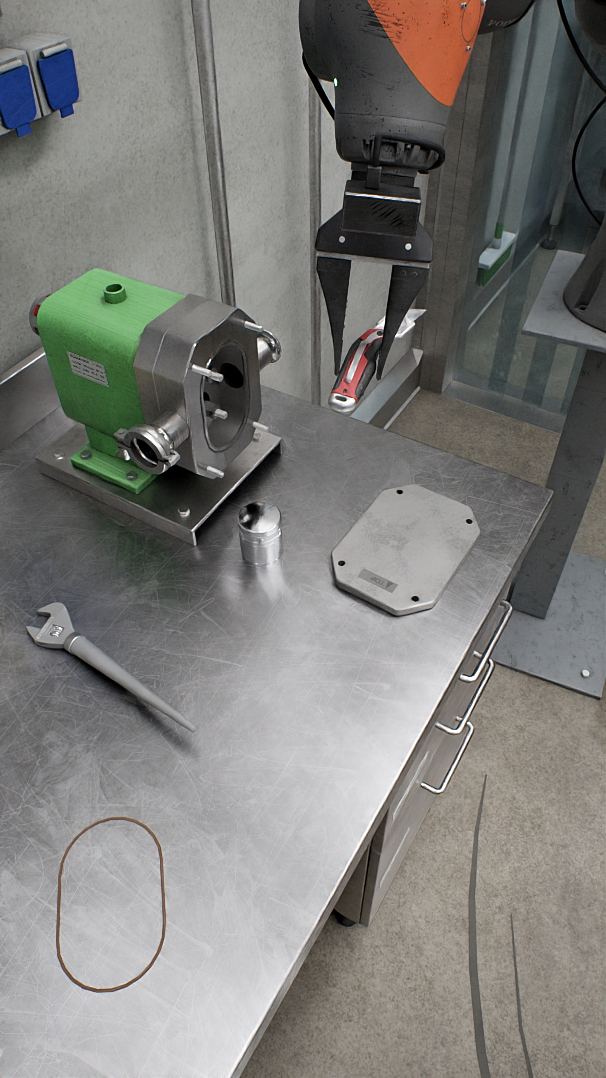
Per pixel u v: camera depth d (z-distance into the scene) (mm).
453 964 1446
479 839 1612
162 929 676
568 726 1791
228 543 1001
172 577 962
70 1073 602
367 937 1483
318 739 804
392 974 1436
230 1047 613
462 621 907
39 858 722
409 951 1464
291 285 1753
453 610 919
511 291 3180
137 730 815
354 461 1108
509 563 969
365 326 2220
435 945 1470
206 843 730
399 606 907
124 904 692
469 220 2240
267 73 1376
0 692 850
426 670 861
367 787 767
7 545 1005
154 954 663
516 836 1614
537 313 1357
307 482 1079
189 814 750
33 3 924
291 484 1077
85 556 989
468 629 899
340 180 1762
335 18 617
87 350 912
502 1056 1340
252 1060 1344
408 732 808
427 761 1150
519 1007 1392
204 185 1346
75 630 908
